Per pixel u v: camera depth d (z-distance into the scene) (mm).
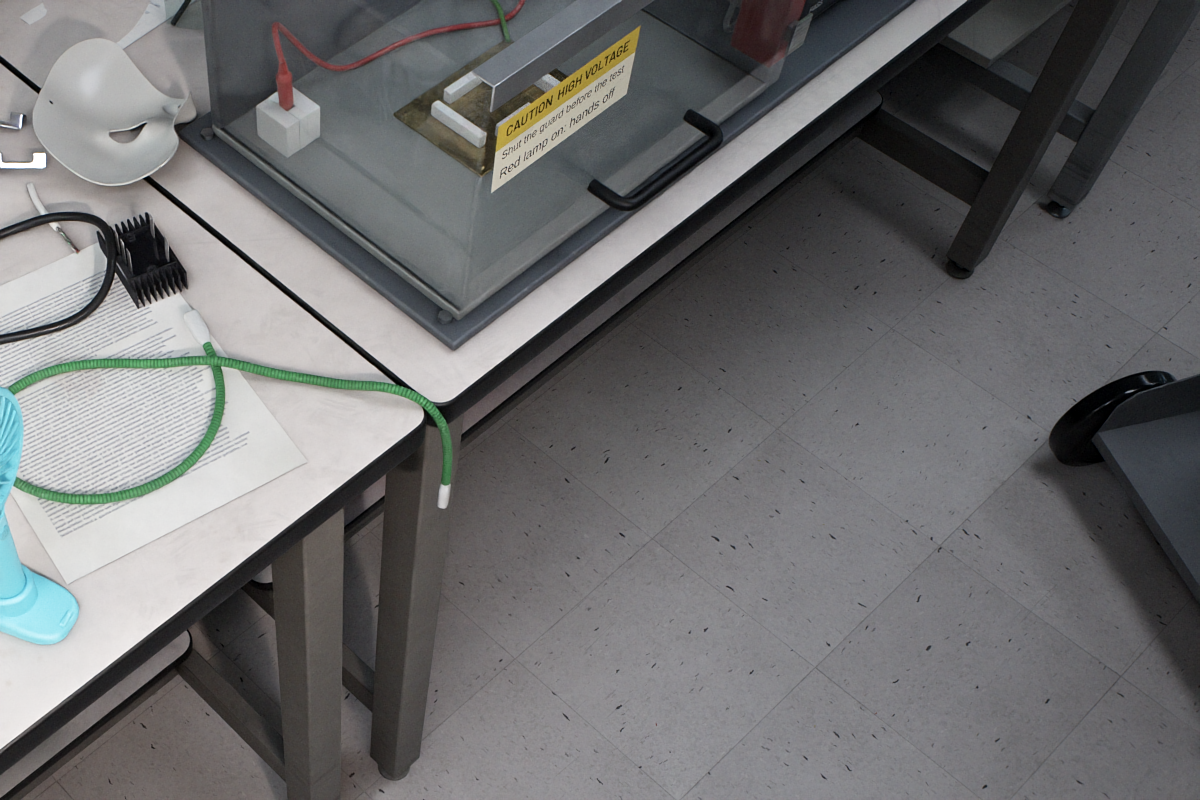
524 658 2011
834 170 2487
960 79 2598
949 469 2158
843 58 1292
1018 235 2398
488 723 1960
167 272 1152
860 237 2405
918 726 1942
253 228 1202
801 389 2243
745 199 2179
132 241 1173
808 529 2109
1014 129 2106
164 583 1024
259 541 1041
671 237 1194
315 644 1372
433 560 1448
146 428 1095
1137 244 2381
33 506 1060
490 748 1941
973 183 2228
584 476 2168
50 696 980
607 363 2279
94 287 1171
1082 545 2083
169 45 1324
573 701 1974
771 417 2216
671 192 1211
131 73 1285
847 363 2267
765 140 1240
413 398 1092
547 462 2183
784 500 2136
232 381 1116
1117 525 2099
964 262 2316
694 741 1939
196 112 1265
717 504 2136
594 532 2116
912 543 2092
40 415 1104
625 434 2207
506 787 1911
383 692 1714
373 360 1127
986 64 2337
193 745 1955
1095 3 1906
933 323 2305
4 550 939
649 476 2165
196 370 1123
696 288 2356
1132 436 2025
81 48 1268
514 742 1945
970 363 2261
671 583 2068
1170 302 2315
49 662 994
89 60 1275
